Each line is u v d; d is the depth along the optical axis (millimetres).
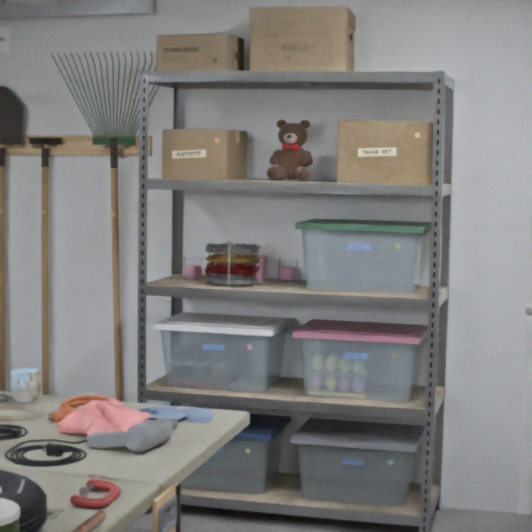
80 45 4972
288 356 4853
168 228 4941
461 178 4598
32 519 2052
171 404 4975
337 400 4403
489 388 4644
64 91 5010
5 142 5044
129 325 5028
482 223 4593
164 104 4895
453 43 4557
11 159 5106
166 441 2873
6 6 4991
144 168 4464
